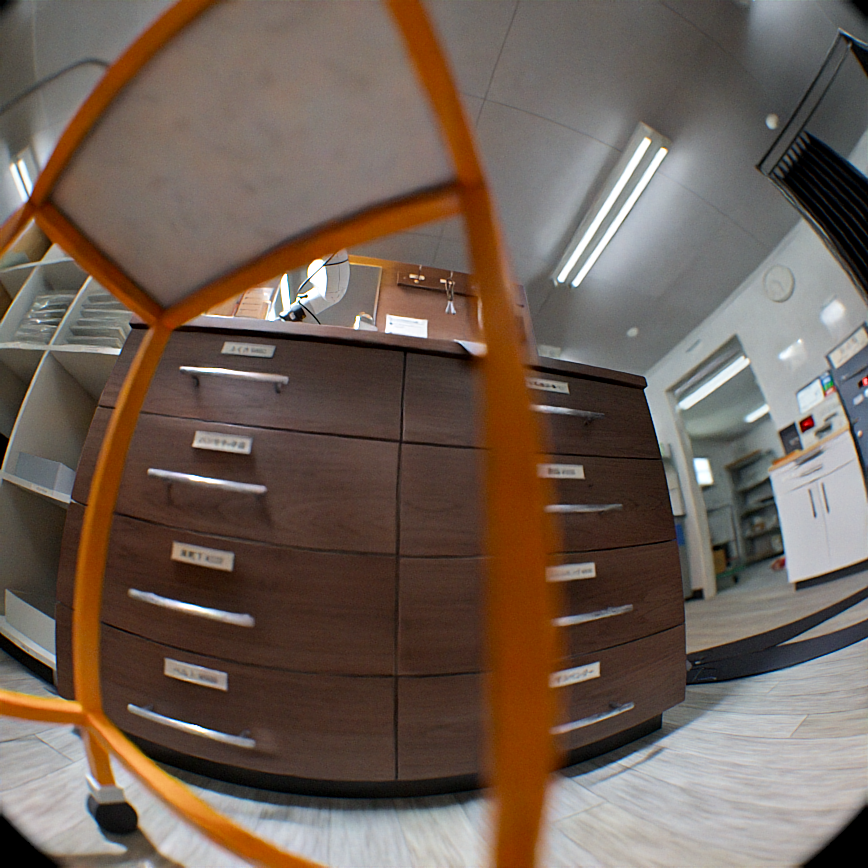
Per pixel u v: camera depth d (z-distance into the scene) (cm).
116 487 29.7
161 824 13.1
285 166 25.1
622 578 57.9
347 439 59.7
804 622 67.2
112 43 59.7
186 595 41.7
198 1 8.8
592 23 86.5
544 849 6.2
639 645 51.8
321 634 44.5
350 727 38.3
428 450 62.0
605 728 43.0
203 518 47.9
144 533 43.7
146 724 28.6
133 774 11.3
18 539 48.0
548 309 273.3
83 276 85.9
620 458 71.6
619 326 285.8
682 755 32.9
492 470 15.2
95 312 73.3
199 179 24.5
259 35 14.0
